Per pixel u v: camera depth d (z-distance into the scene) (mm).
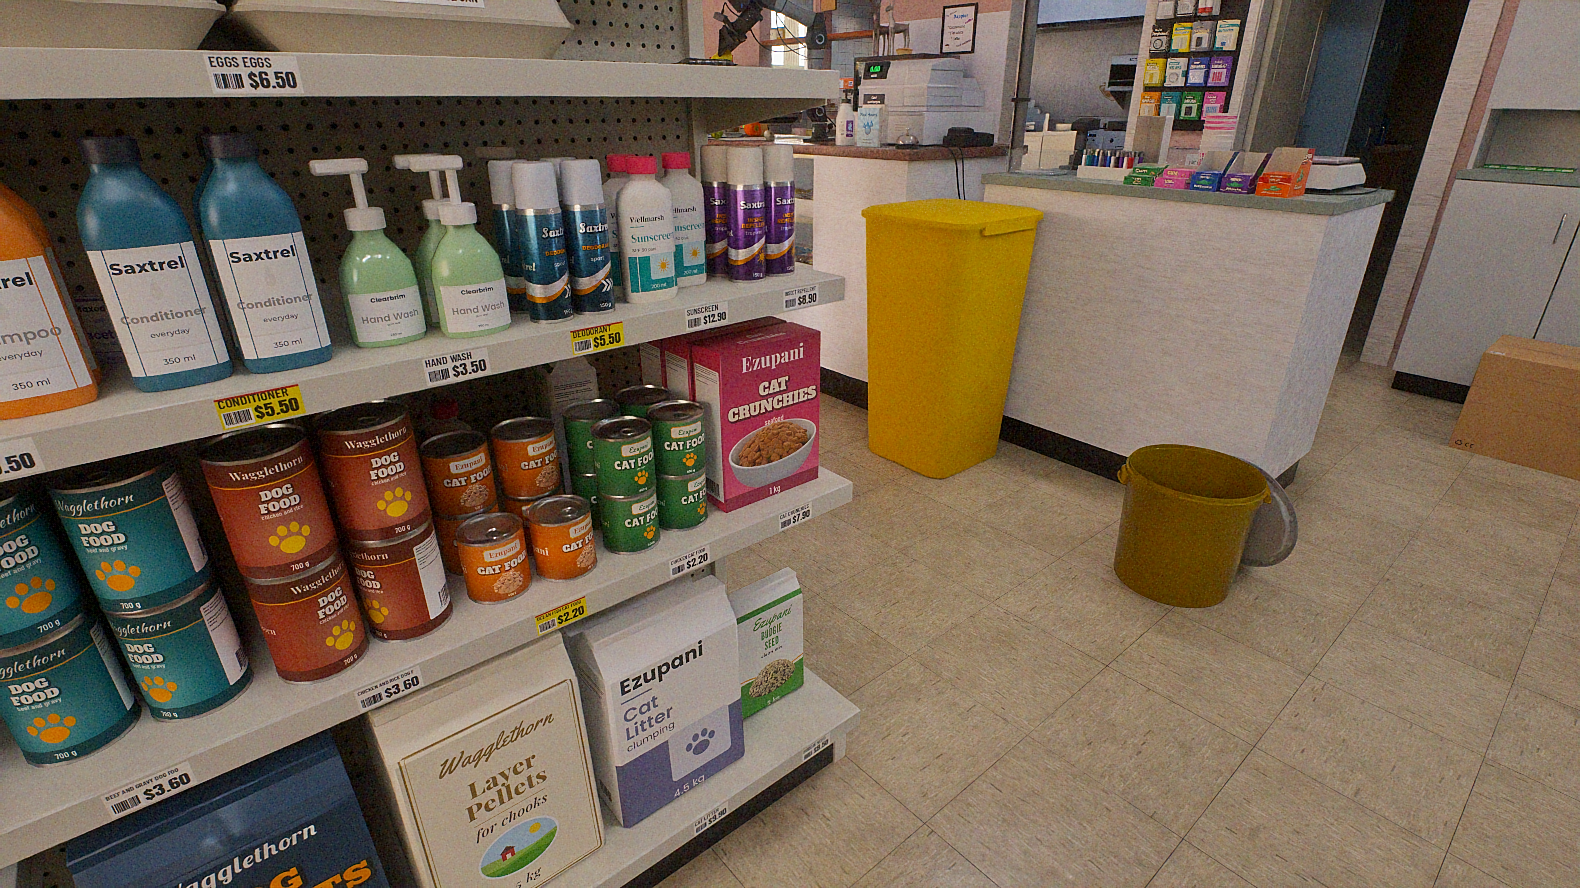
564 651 935
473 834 897
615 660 988
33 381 566
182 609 665
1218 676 1572
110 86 528
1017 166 2665
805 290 1002
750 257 988
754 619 1214
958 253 2078
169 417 597
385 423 716
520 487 919
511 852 944
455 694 857
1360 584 1874
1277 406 1974
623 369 1247
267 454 651
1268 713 1473
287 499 672
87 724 648
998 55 4562
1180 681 1559
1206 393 2096
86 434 565
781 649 1280
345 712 739
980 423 2432
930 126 2675
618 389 1253
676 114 1164
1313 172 1931
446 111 955
